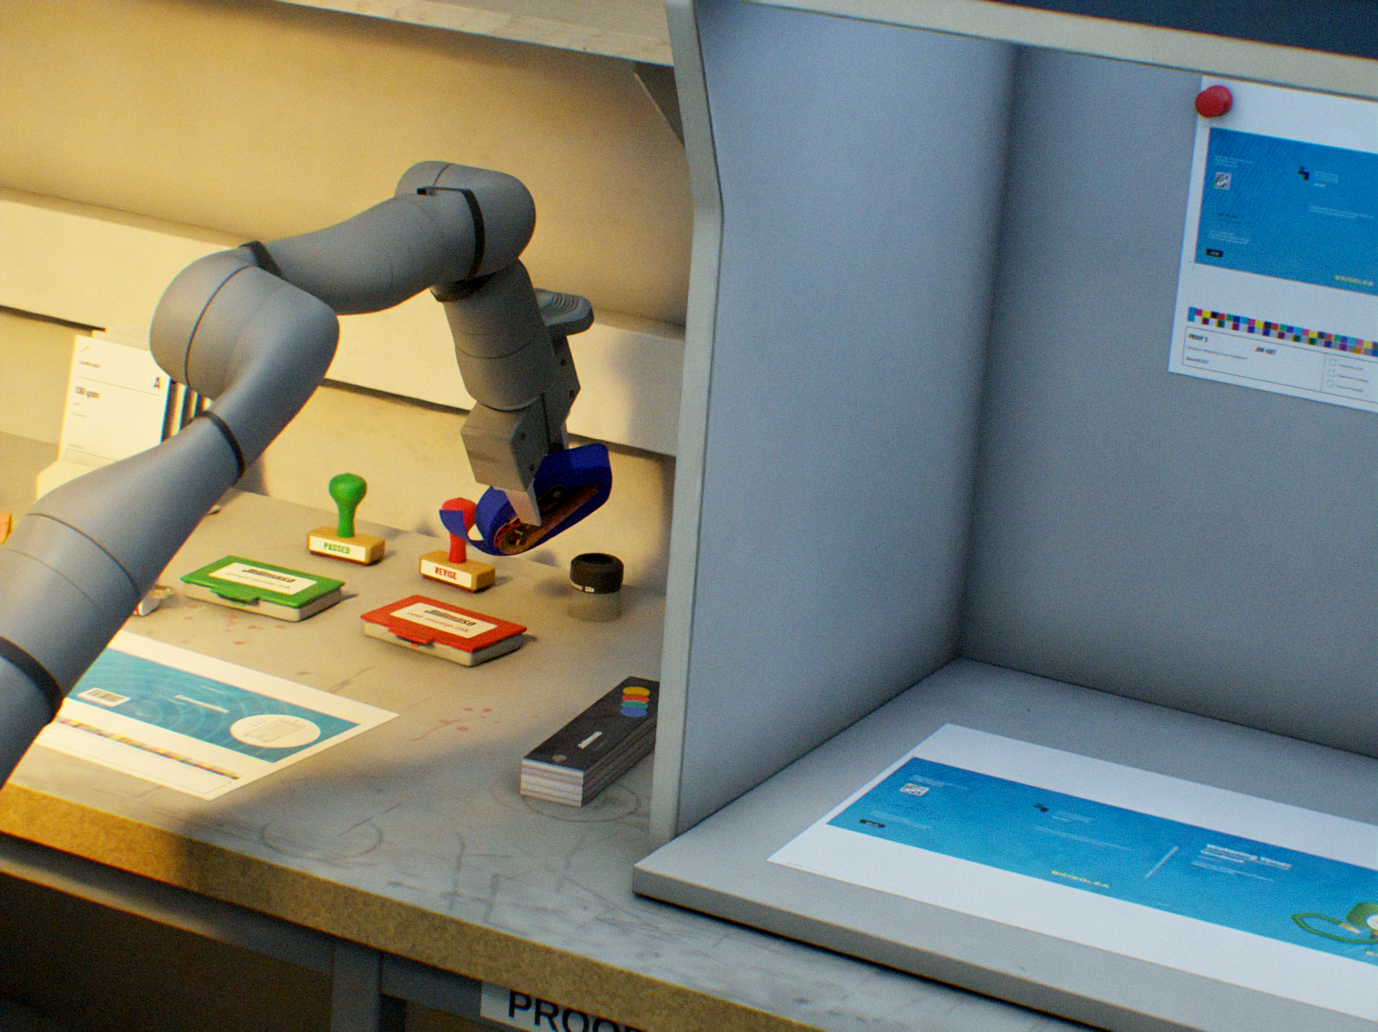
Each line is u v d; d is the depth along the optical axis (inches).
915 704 102.40
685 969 85.50
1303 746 101.39
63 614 82.49
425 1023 125.28
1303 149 97.76
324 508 122.16
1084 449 103.25
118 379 116.05
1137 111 99.97
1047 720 101.91
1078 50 78.06
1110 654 104.38
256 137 119.91
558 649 107.57
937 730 100.42
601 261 114.23
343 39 117.21
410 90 116.36
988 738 100.02
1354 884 91.45
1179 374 101.20
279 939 92.24
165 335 87.20
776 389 91.15
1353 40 74.85
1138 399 102.02
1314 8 75.12
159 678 102.42
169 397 116.13
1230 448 100.95
